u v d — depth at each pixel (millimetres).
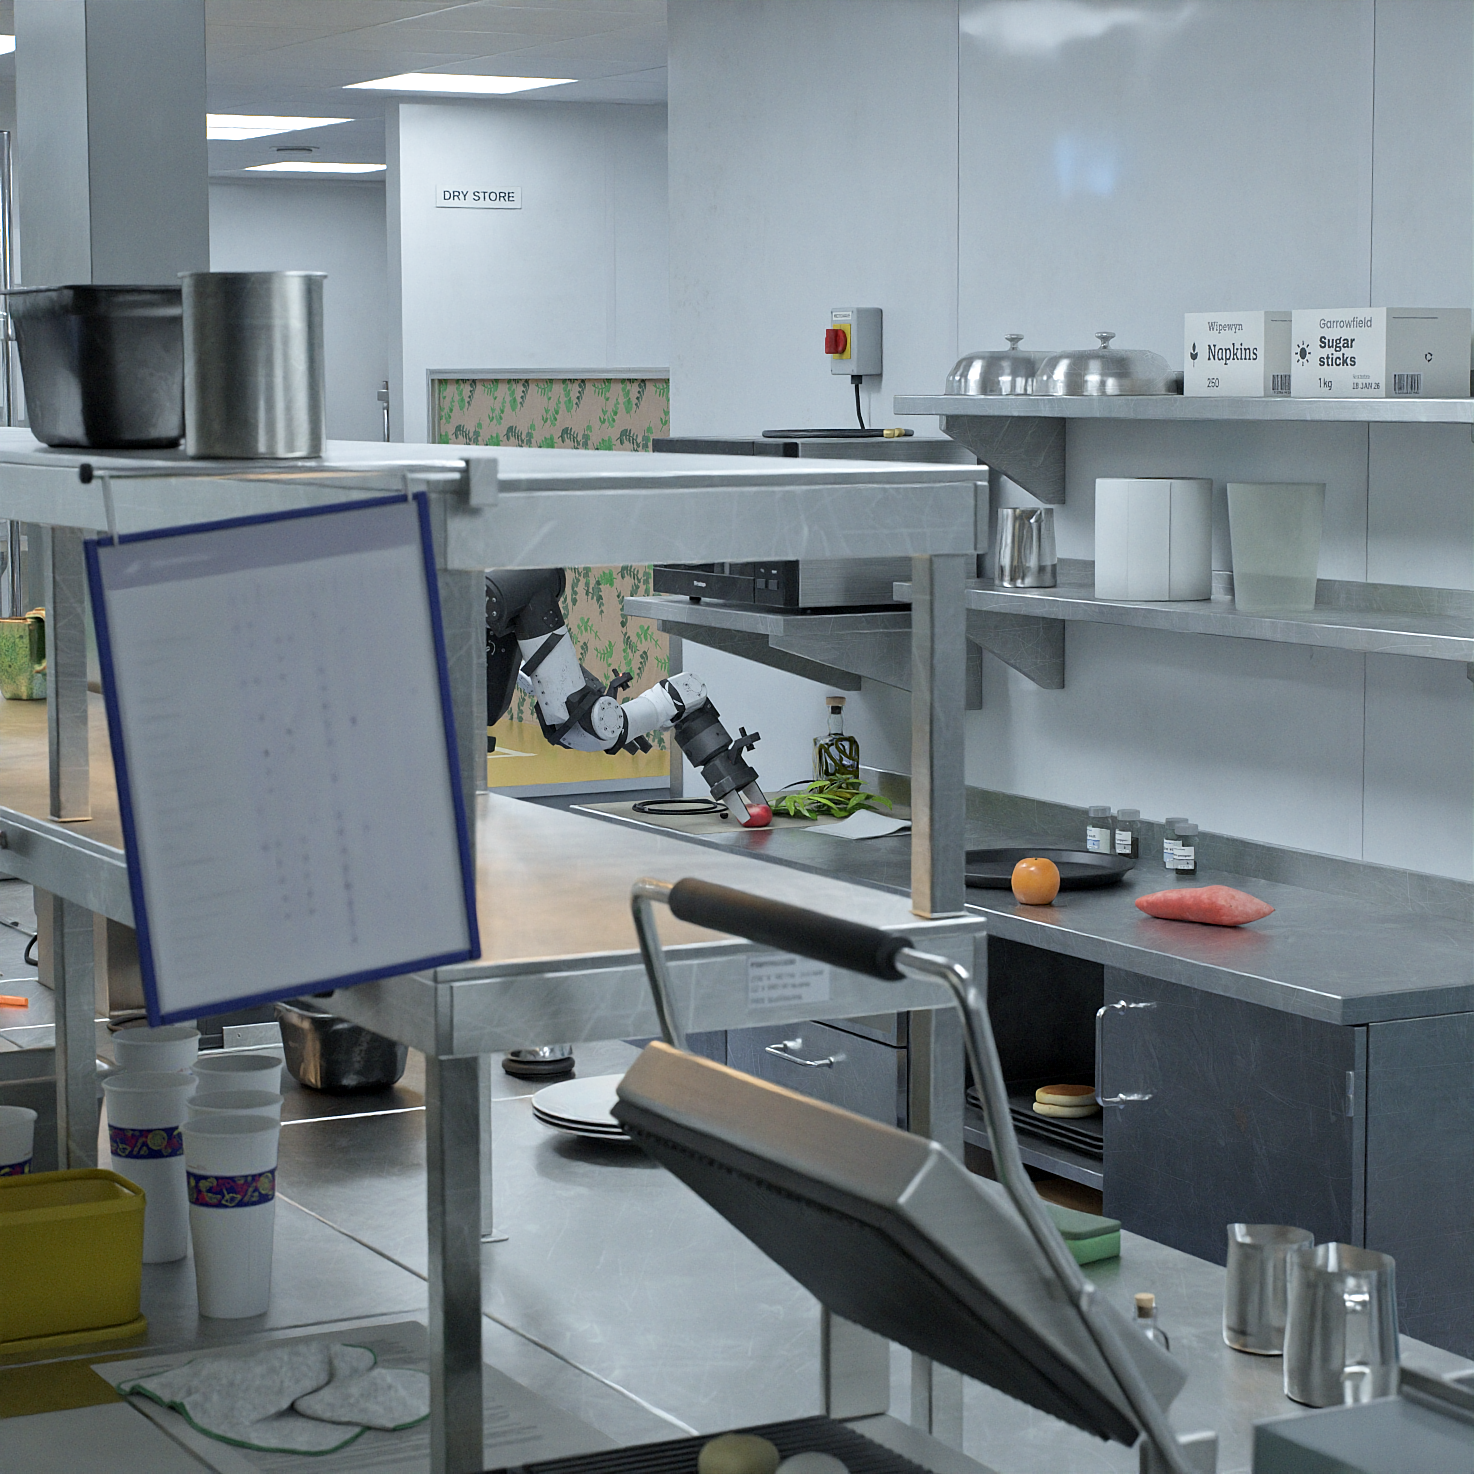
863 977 2512
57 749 3118
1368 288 5427
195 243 4499
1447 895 5308
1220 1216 4956
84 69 4417
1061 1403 2082
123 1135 3254
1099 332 5794
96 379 3197
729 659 7373
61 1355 2965
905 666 6407
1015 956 5819
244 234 15629
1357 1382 2788
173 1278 3217
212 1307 3080
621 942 2452
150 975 2241
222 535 2240
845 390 6881
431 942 2334
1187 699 5915
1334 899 5504
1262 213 5659
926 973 1989
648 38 9227
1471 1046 4758
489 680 6267
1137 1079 5122
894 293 6696
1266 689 5717
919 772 2556
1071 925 5255
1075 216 6136
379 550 2291
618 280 11500
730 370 7301
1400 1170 4719
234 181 15583
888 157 6689
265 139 13099
